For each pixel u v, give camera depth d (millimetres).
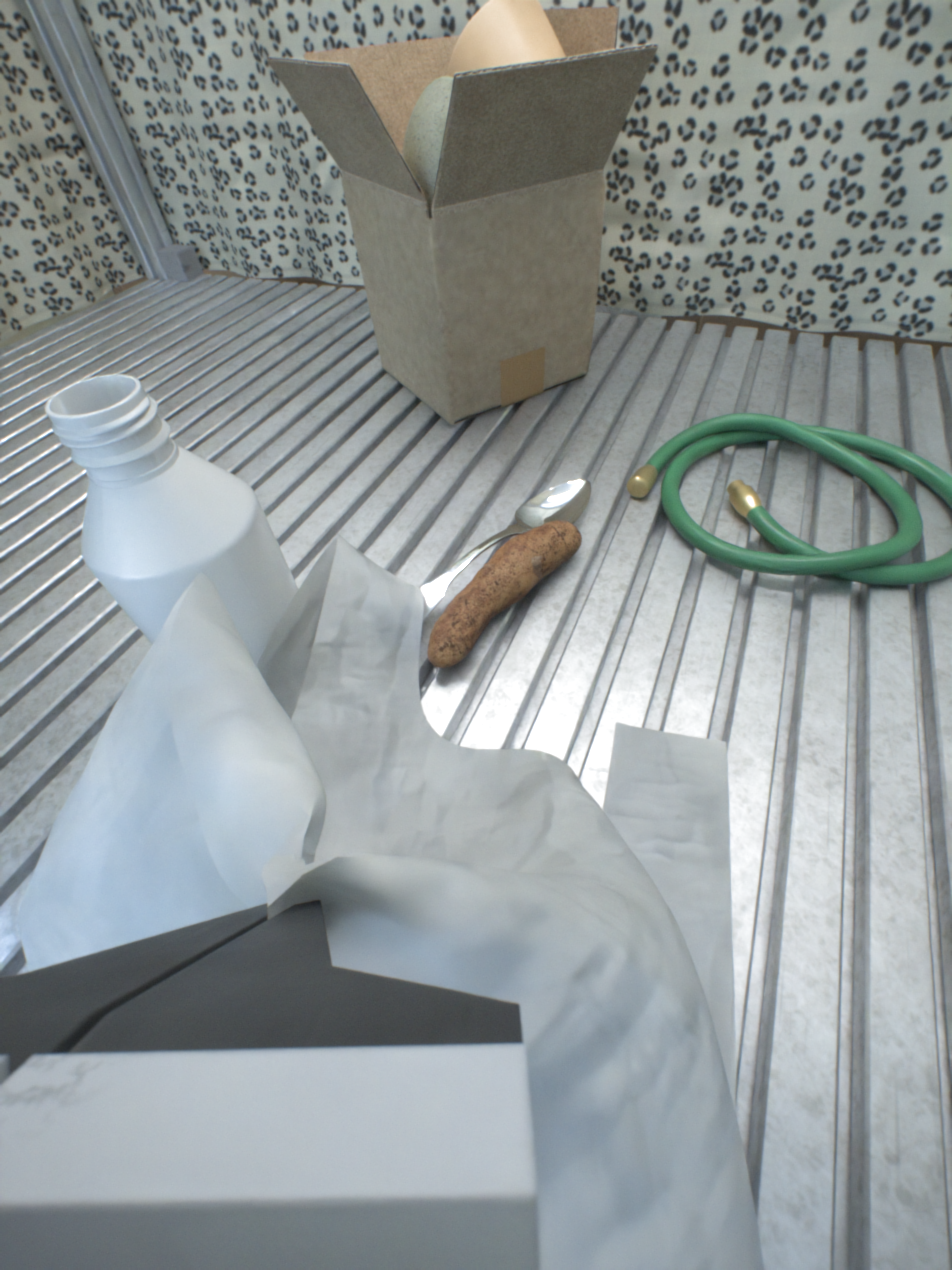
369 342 624
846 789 262
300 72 360
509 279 430
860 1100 193
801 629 334
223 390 569
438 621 312
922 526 351
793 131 487
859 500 413
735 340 571
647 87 501
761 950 231
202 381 586
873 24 423
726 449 466
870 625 322
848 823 262
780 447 443
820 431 434
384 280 474
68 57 637
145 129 711
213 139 679
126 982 58
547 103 338
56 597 381
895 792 258
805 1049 200
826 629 322
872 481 396
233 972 60
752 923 227
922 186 476
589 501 413
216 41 611
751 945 222
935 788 264
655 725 302
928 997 207
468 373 466
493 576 327
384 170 378
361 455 479
